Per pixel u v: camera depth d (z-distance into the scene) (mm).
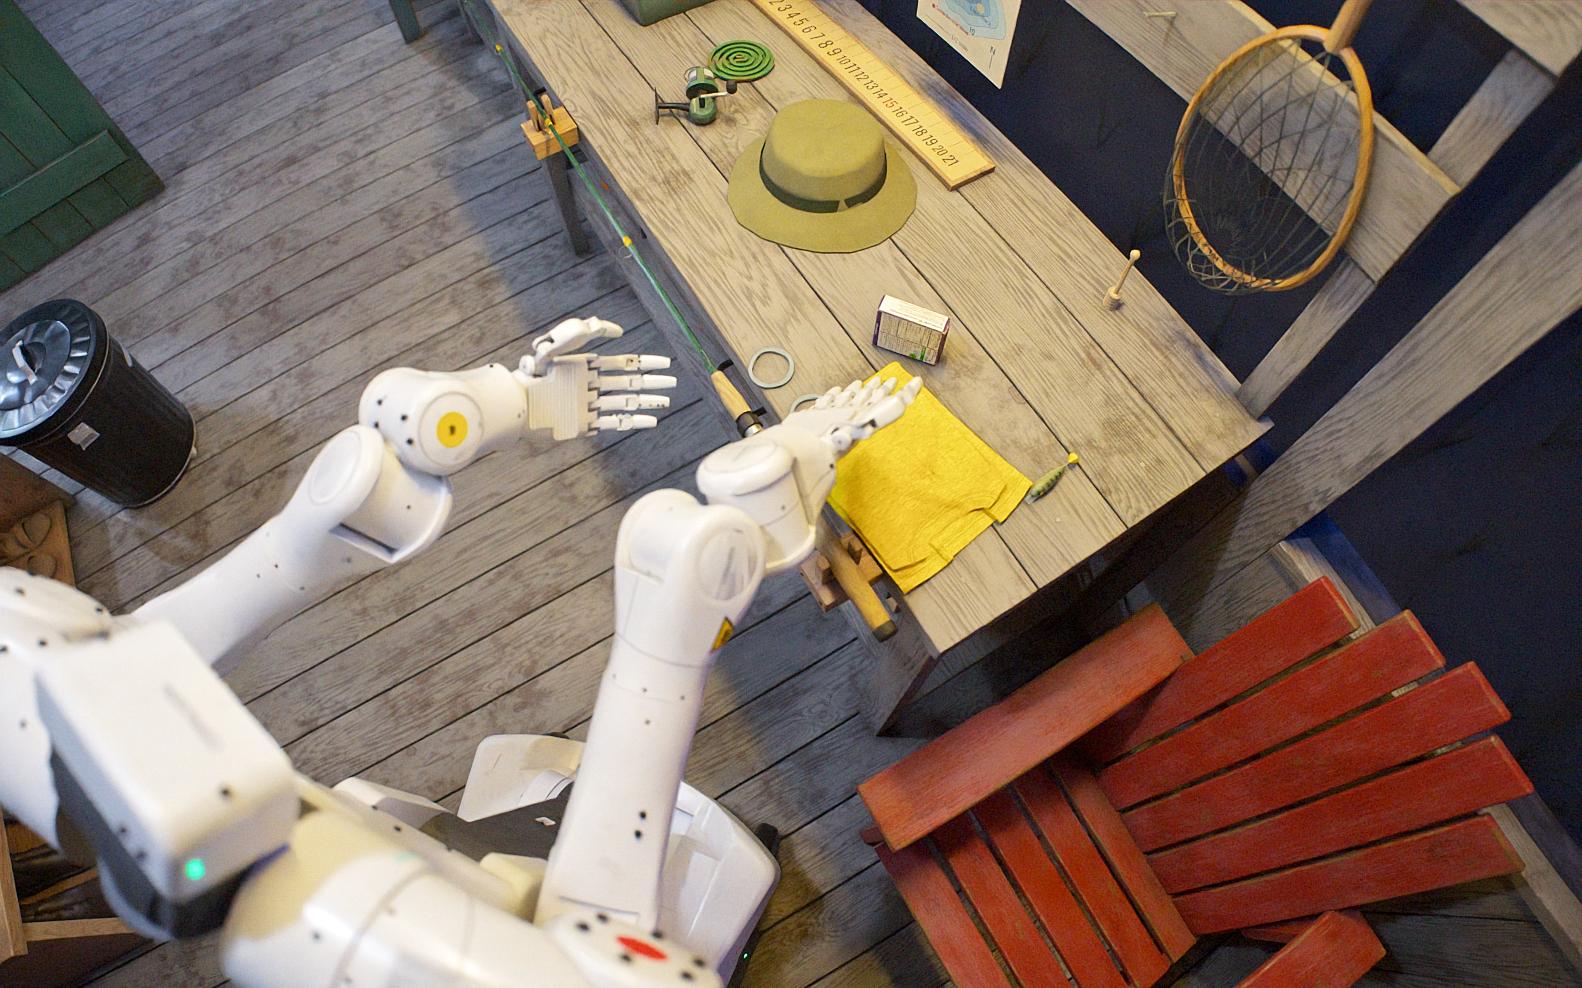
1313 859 1072
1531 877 875
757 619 1828
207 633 661
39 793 345
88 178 2231
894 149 1194
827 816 1648
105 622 484
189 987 1471
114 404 1689
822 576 895
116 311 2249
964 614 904
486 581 1871
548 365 748
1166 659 1213
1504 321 650
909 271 1102
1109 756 1389
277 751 329
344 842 362
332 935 322
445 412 636
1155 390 1021
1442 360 732
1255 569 1169
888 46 1307
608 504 1949
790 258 1115
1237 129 788
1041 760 1157
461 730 1726
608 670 632
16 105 1955
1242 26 714
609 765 604
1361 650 925
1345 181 675
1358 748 956
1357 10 577
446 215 2348
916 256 1113
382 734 1721
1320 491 977
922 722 1727
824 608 930
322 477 620
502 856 665
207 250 2336
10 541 1844
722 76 1266
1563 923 848
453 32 2739
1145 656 1216
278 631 1819
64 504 1941
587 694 1761
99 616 484
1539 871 877
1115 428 999
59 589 490
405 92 2605
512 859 678
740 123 1228
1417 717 874
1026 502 959
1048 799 1393
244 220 2382
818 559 881
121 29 2923
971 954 1211
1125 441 991
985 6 995
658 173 1186
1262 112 748
